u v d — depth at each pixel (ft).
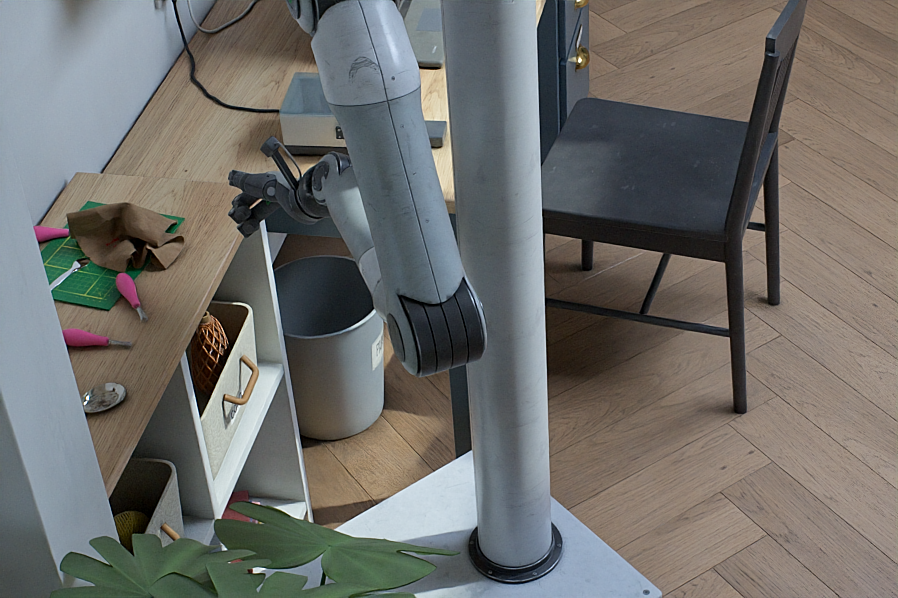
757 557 9.779
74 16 8.669
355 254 6.557
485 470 8.033
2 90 7.939
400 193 5.860
